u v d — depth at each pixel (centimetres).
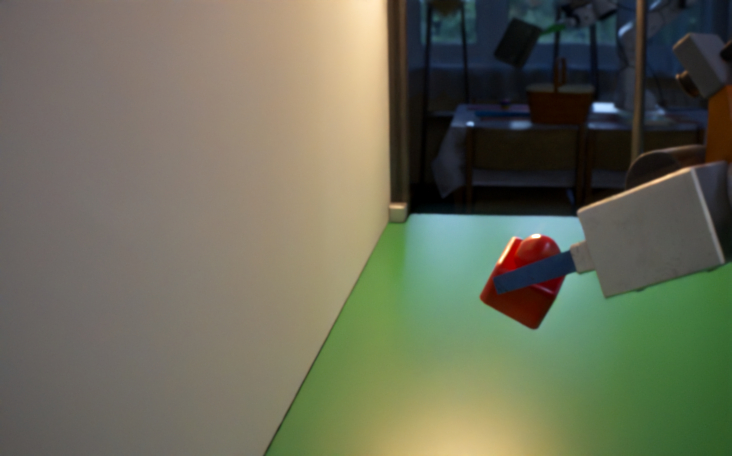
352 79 101.5
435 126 531.2
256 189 62.2
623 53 369.9
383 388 76.6
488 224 134.1
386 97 132.2
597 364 80.3
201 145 50.3
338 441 67.1
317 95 82.2
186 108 47.7
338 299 95.3
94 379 36.8
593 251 46.8
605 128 314.2
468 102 482.4
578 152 316.4
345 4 95.9
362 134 109.7
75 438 34.9
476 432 68.0
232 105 56.0
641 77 125.6
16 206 30.3
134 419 41.1
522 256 55.8
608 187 353.4
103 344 37.7
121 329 39.7
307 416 71.5
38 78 31.6
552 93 331.0
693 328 88.3
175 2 45.4
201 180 50.5
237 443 58.2
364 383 77.8
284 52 69.2
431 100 527.4
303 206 77.4
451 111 505.1
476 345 86.0
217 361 53.9
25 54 30.5
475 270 110.8
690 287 101.5
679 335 86.6
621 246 45.3
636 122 127.6
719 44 45.3
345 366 81.6
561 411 71.0
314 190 81.9
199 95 49.7
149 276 43.0
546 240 55.6
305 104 77.3
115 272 39.0
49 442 32.7
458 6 471.2
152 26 42.4
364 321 93.5
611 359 81.3
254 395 62.4
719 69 43.2
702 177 41.7
